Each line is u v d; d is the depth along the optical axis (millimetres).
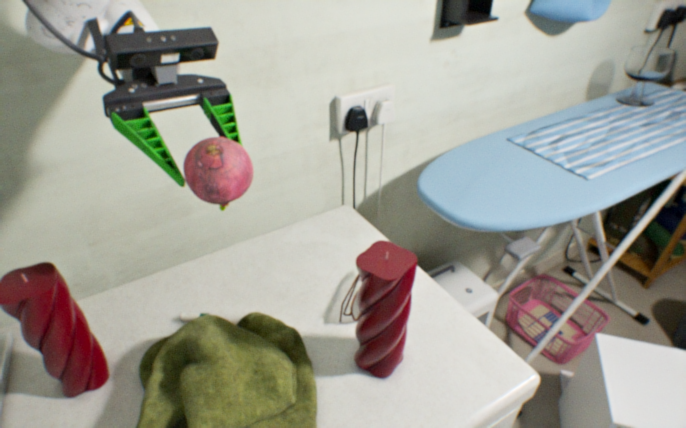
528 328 1748
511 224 882
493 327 1780
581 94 1433
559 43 1243
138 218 881
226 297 783
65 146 742
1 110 670
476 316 1302
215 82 562
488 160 1082
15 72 653
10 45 634
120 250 898
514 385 627
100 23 555
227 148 449
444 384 632
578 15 1085
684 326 1617
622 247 1348
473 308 1275
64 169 761
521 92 1273
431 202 955
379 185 1127
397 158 1161
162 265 969
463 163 1074
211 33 519
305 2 818
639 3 1331
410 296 579
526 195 956
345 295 778
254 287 800
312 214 1115
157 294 794
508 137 1178
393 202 1247
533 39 1180
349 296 776
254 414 559
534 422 1459
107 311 764
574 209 910
